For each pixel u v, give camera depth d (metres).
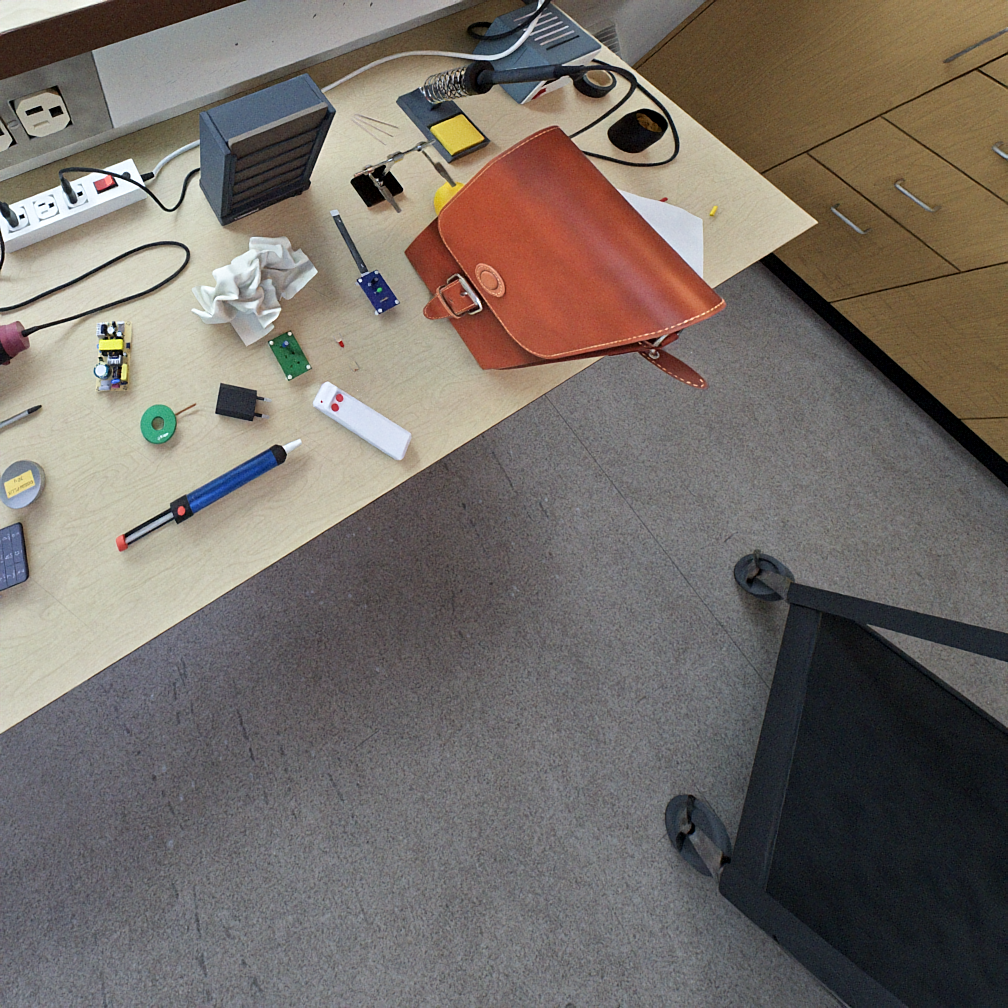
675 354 1.447
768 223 0.632
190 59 0.287
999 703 1.084
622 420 1.357
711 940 0.919
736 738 1.052
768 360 1.442
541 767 1.027
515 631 1.134
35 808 0.989
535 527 1.233
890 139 1.193
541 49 0.664
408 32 0.795
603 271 0.339
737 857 0.862
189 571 0.448
